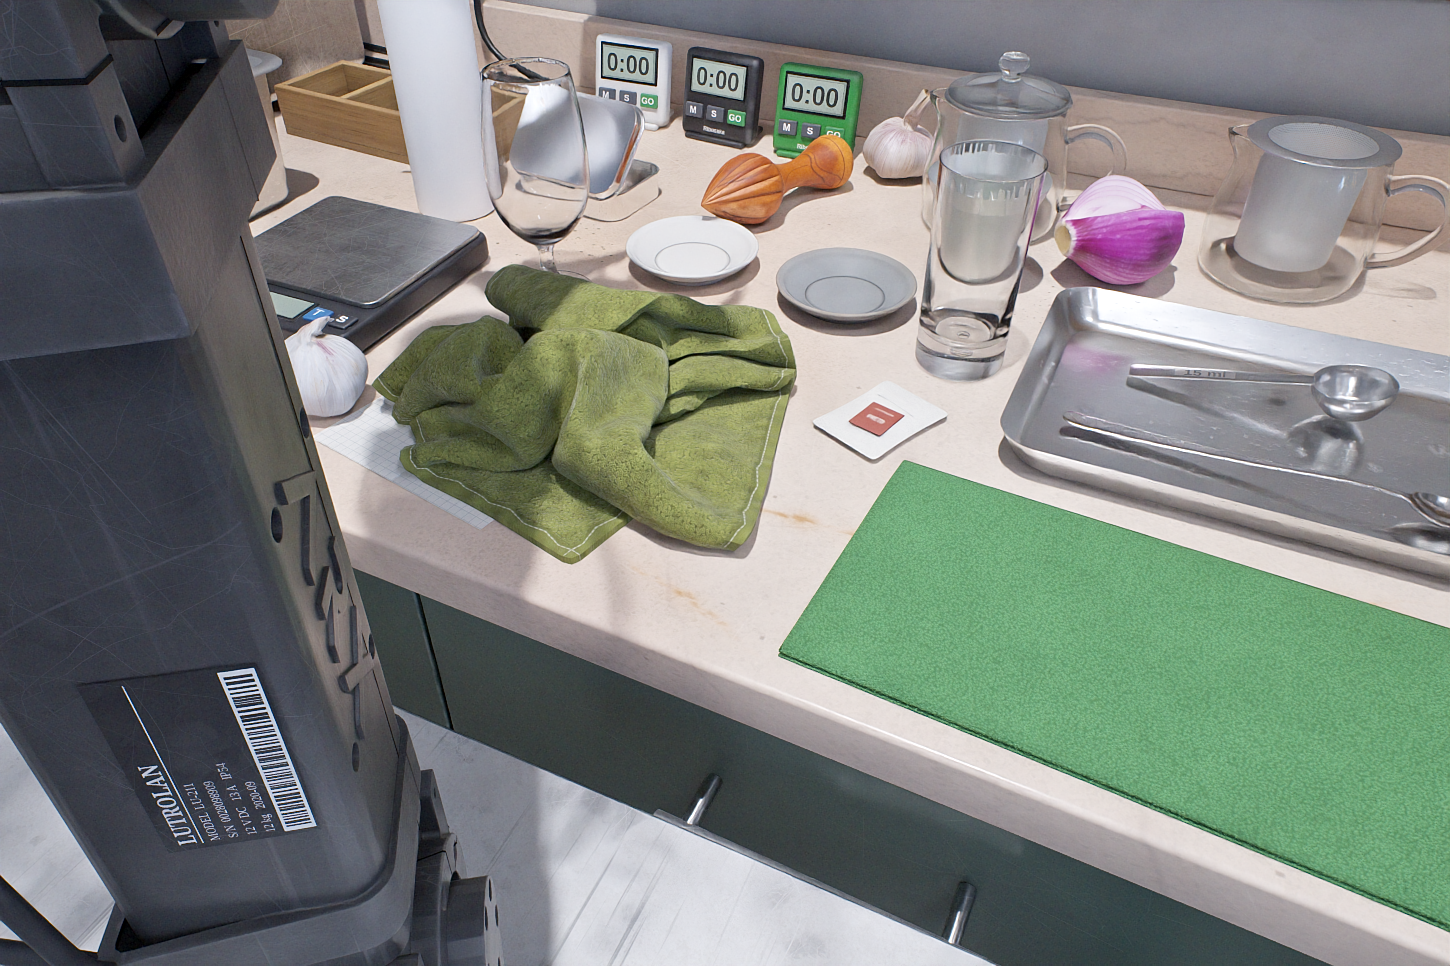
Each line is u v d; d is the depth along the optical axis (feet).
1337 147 2.168
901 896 1.641
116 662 0.556
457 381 1.637
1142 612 1.467
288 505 0.583
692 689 1.451
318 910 0.711
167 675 0.566
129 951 0.693
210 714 0.589
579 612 1.486
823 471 1.739
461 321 2.119
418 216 2.320
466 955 0.867
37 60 0.366
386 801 0.753
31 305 0.407
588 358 1.610
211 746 0.604
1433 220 2.407
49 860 1.361
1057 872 1.432
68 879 1.341
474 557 1.574
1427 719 1.327
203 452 0.494
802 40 2.894
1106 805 1.244
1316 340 1.954
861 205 2.556
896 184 2.653
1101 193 2.191
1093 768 1.265
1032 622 1.451
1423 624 1.460
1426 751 1.289
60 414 0.466
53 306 0.409
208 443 0.494
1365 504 1.670
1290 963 1.326
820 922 1.291
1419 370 1.903
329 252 2.182
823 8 2.819
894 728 1.329
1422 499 1.639
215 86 0.499
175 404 0.475
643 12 3.062
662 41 2.837
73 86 0.373
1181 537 1.613
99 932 1.286
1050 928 1.512
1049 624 1.448
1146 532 1.621
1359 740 1.301
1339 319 2.124
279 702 0.595
